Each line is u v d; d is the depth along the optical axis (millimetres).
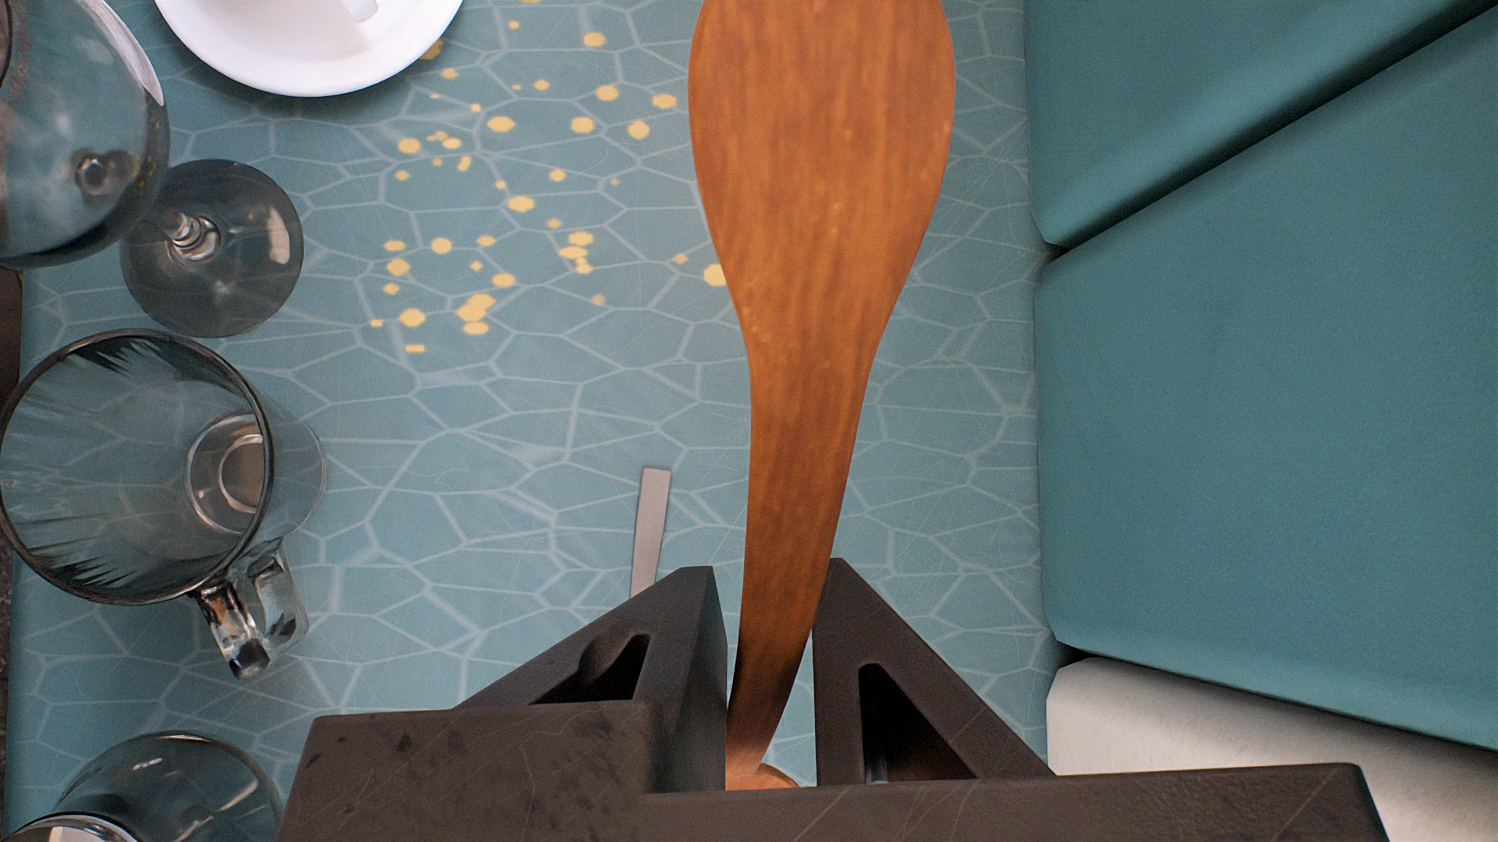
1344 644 283
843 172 100
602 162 495
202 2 477
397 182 489
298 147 488
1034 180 480
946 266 500
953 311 499
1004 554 492
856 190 101
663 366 490
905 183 102
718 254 102
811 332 108
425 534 478
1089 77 427
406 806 101
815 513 124
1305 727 318
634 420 487
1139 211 399
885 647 138
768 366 109
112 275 479
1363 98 281
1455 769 262
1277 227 311
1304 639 299
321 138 489
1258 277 320
